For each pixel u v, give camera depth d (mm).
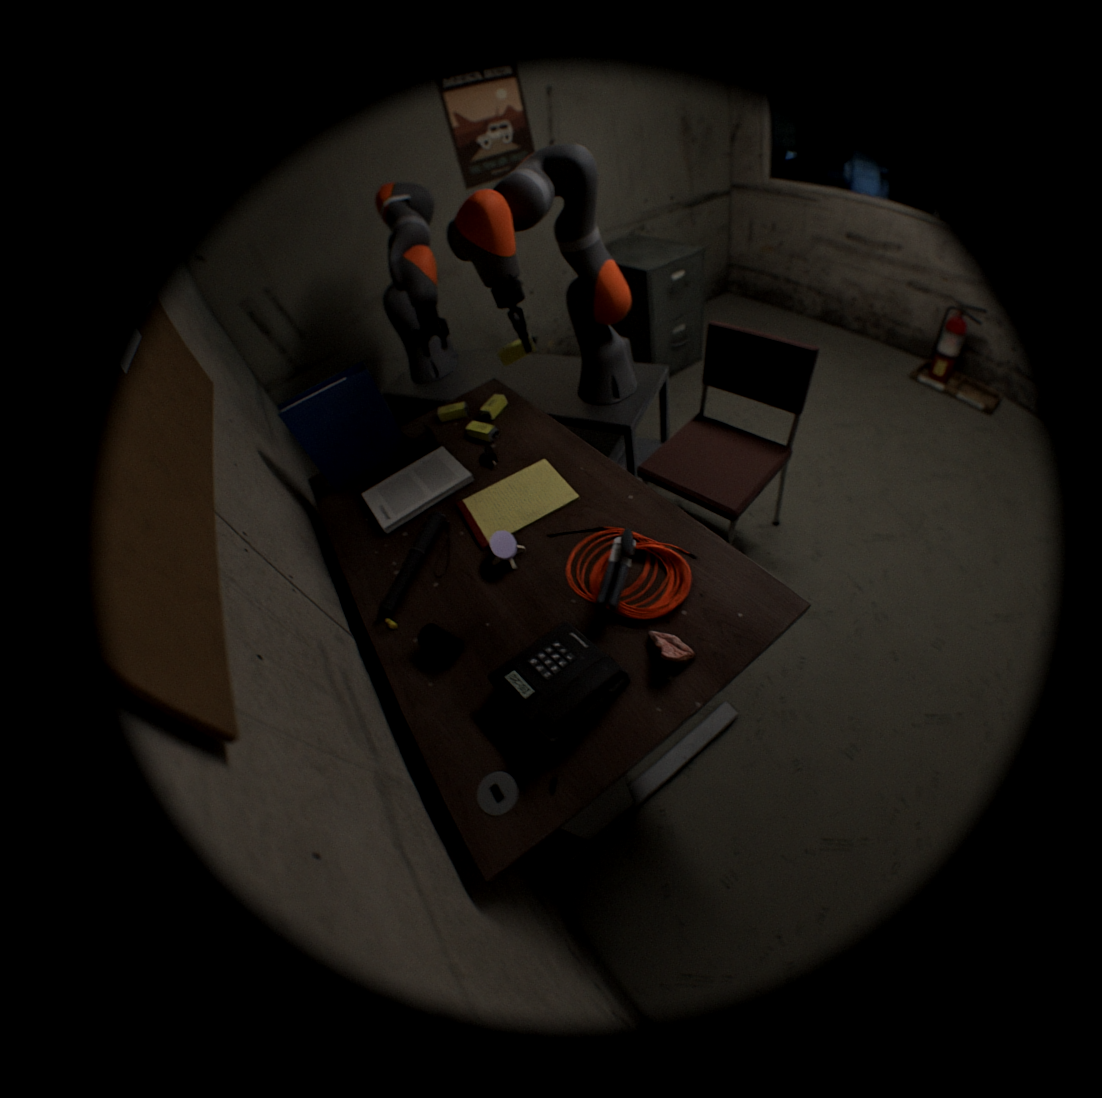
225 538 689
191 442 677
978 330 2123
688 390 2666
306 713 603
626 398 1659
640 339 2588
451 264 2201
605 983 940
